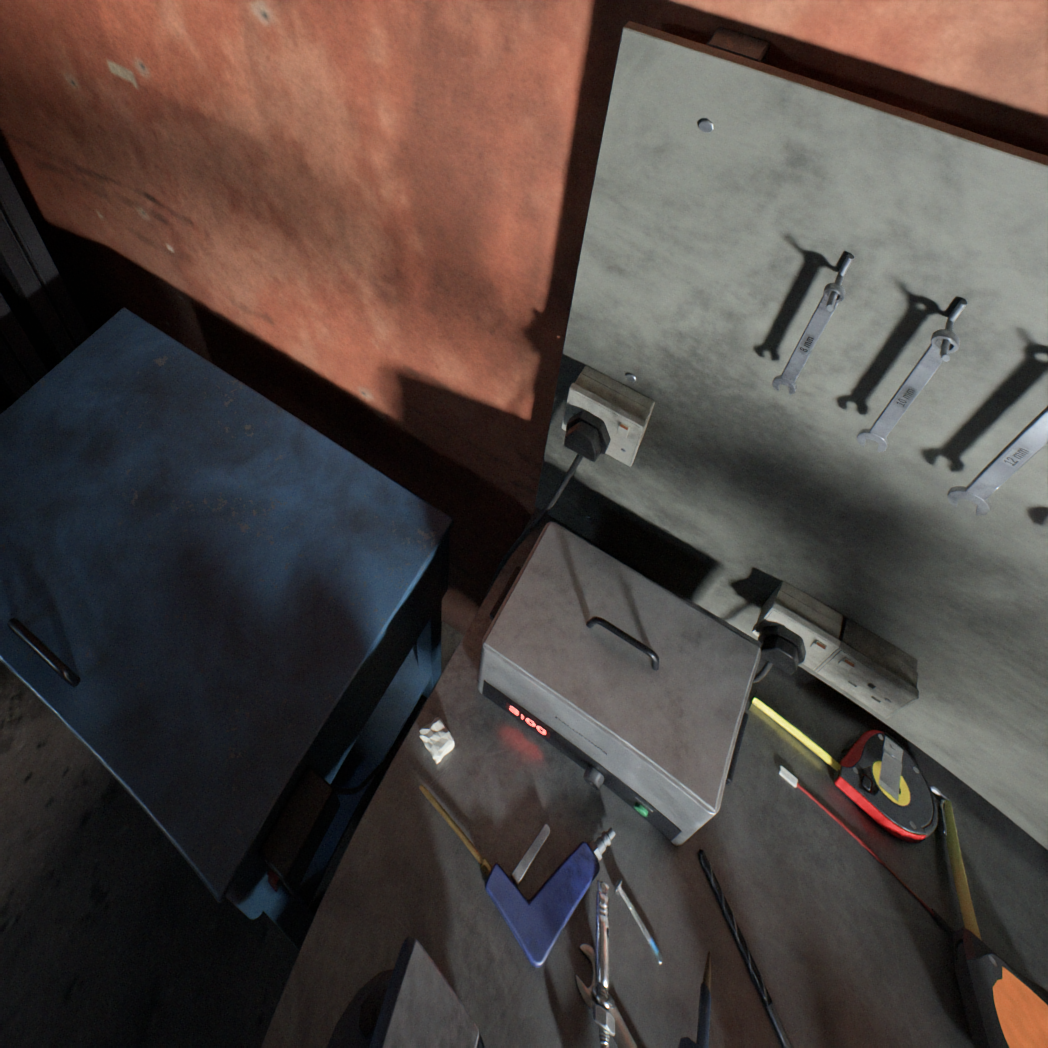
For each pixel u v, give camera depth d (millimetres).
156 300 1691
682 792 809
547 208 840
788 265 654
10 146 1629
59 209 1690
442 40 780
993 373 607
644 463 945
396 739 1745
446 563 1287
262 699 1035
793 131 580
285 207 1152
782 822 948
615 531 1083
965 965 884
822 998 882
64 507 1215
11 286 1700
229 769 983
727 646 894
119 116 1272
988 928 926
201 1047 1502
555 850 923
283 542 1180
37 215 1795
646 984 871
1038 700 805
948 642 829
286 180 1105
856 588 861
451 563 1641
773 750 990
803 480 804
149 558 1162
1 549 1169
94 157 1424
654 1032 858
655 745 828
